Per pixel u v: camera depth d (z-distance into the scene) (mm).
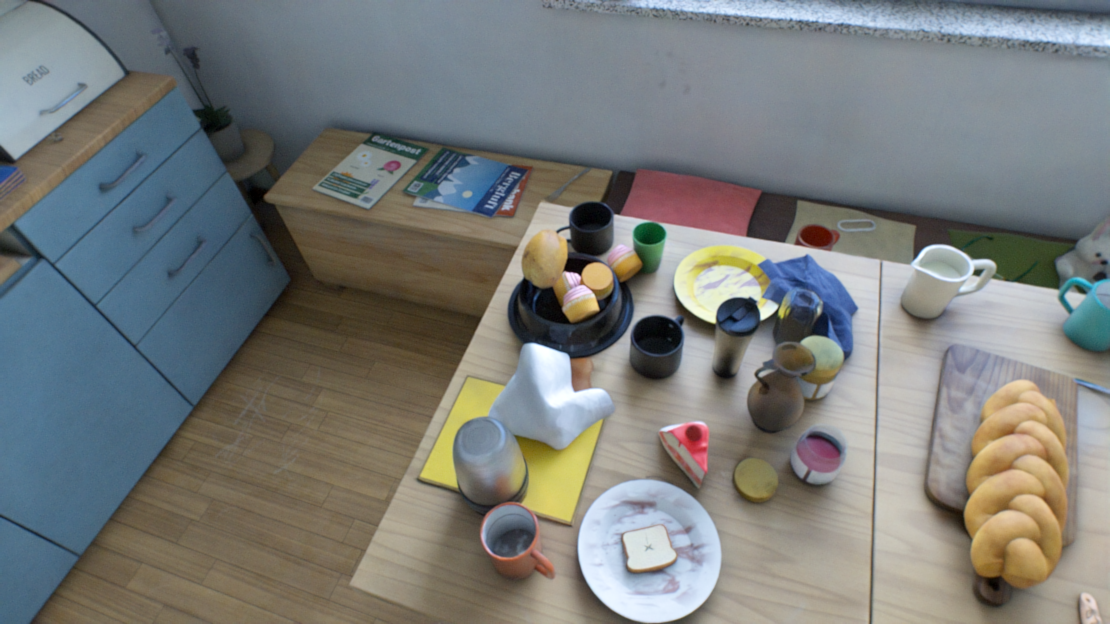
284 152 2392
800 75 1544
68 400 1558
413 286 2110
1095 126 1419
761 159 1757
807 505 945
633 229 1212
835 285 1185
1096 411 1005
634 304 1208
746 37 1516
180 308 1822
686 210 1690
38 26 1518
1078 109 1404
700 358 1121
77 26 1565
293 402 2018
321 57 1983
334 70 2006
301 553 1714
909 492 946
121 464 1742
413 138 2122
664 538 915
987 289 1169
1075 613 832
